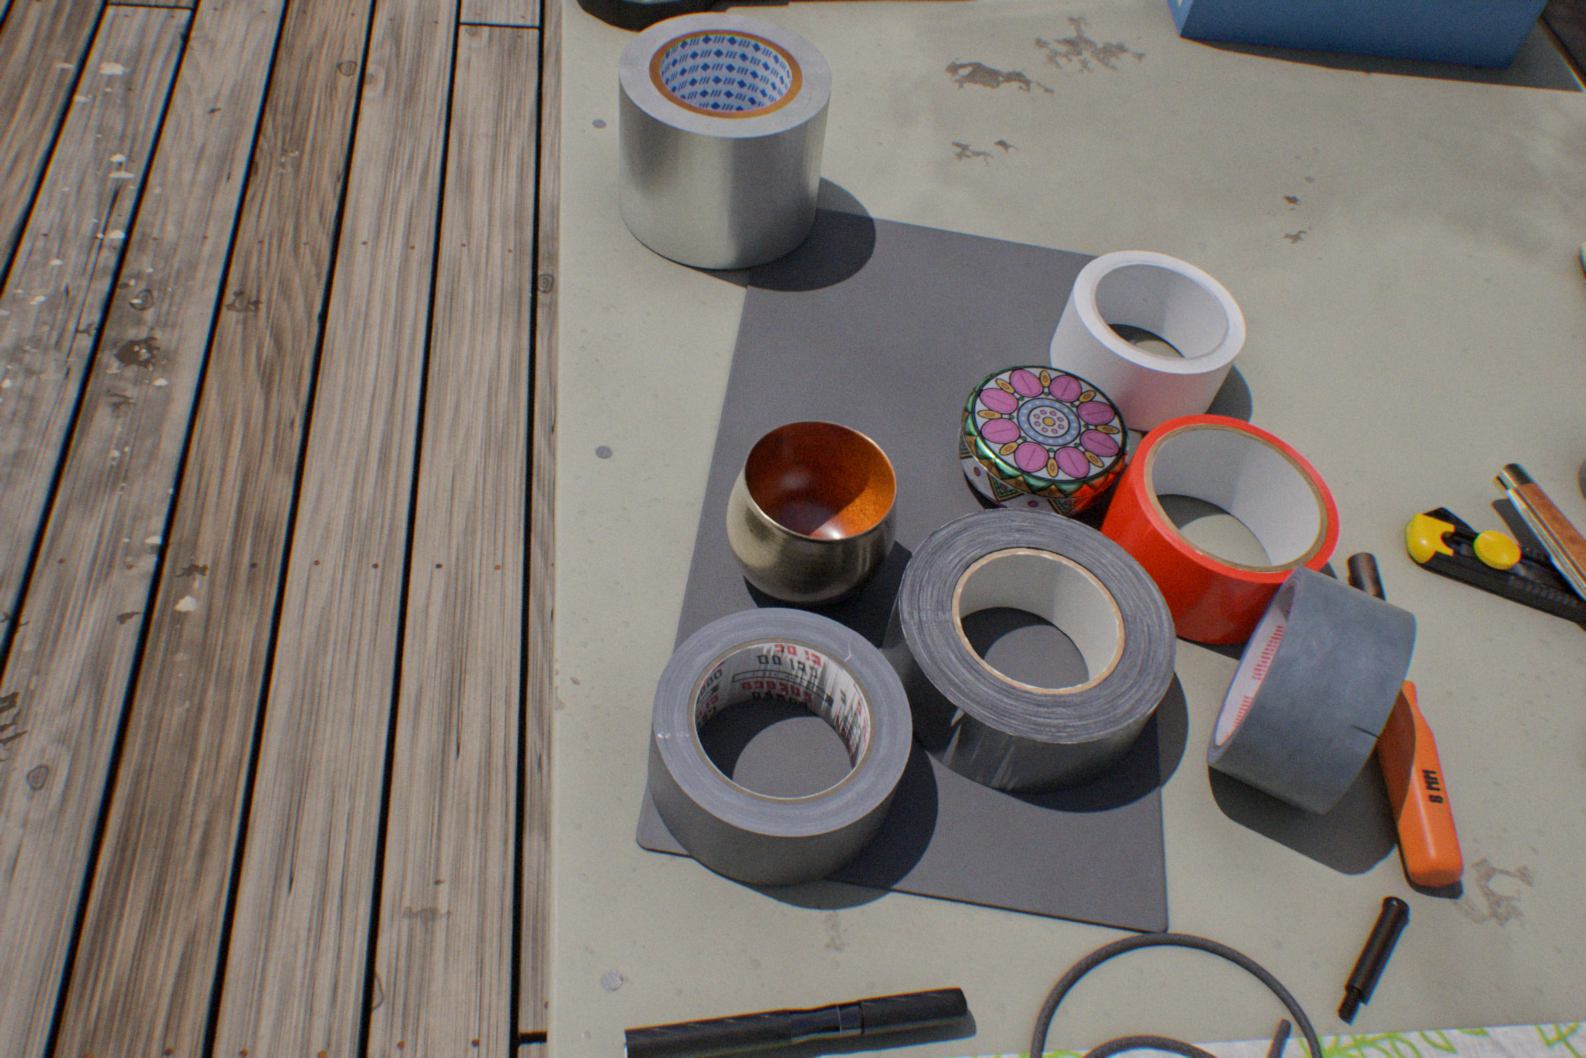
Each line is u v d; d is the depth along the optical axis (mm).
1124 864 640
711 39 848
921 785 653
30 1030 1349
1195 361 784
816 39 1029
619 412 779
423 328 1986
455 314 2010
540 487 1833
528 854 1519
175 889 1450
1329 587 631
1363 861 659
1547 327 921
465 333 1989
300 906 1454
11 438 1782
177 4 2389
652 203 836
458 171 2205
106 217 2049
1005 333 852
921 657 639
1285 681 607
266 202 2109
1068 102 1017
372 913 1462
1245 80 1062
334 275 2035
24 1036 1345
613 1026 571
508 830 1533
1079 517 767
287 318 1967
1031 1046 582
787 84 841
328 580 1706
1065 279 889
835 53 1020
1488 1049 608
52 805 1490
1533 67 1123
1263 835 662
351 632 1664
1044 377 774
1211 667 719
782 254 868
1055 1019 595
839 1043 578
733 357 812
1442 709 719
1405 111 1062
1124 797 662
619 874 612
